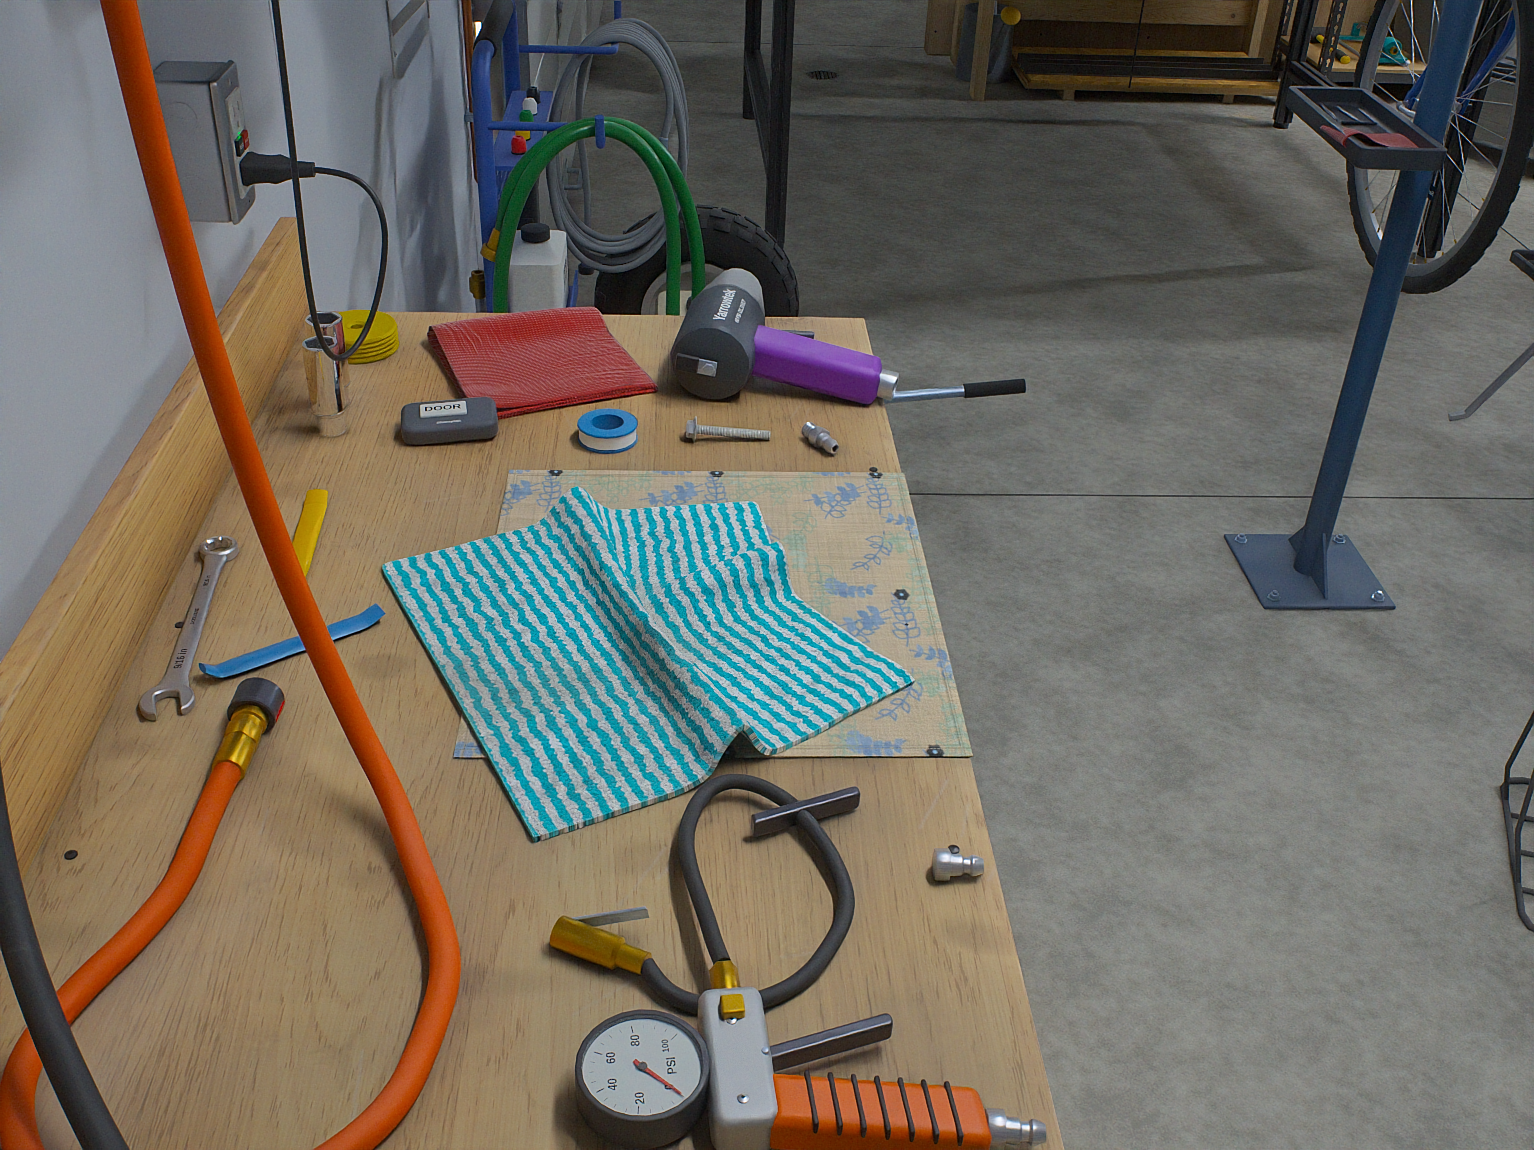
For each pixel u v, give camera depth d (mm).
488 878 795
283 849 807
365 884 788
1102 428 3189
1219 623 2599
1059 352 3499
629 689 923
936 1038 718
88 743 864
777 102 3748
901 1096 660
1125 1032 1852
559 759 868
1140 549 2791
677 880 799
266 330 1233
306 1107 672
